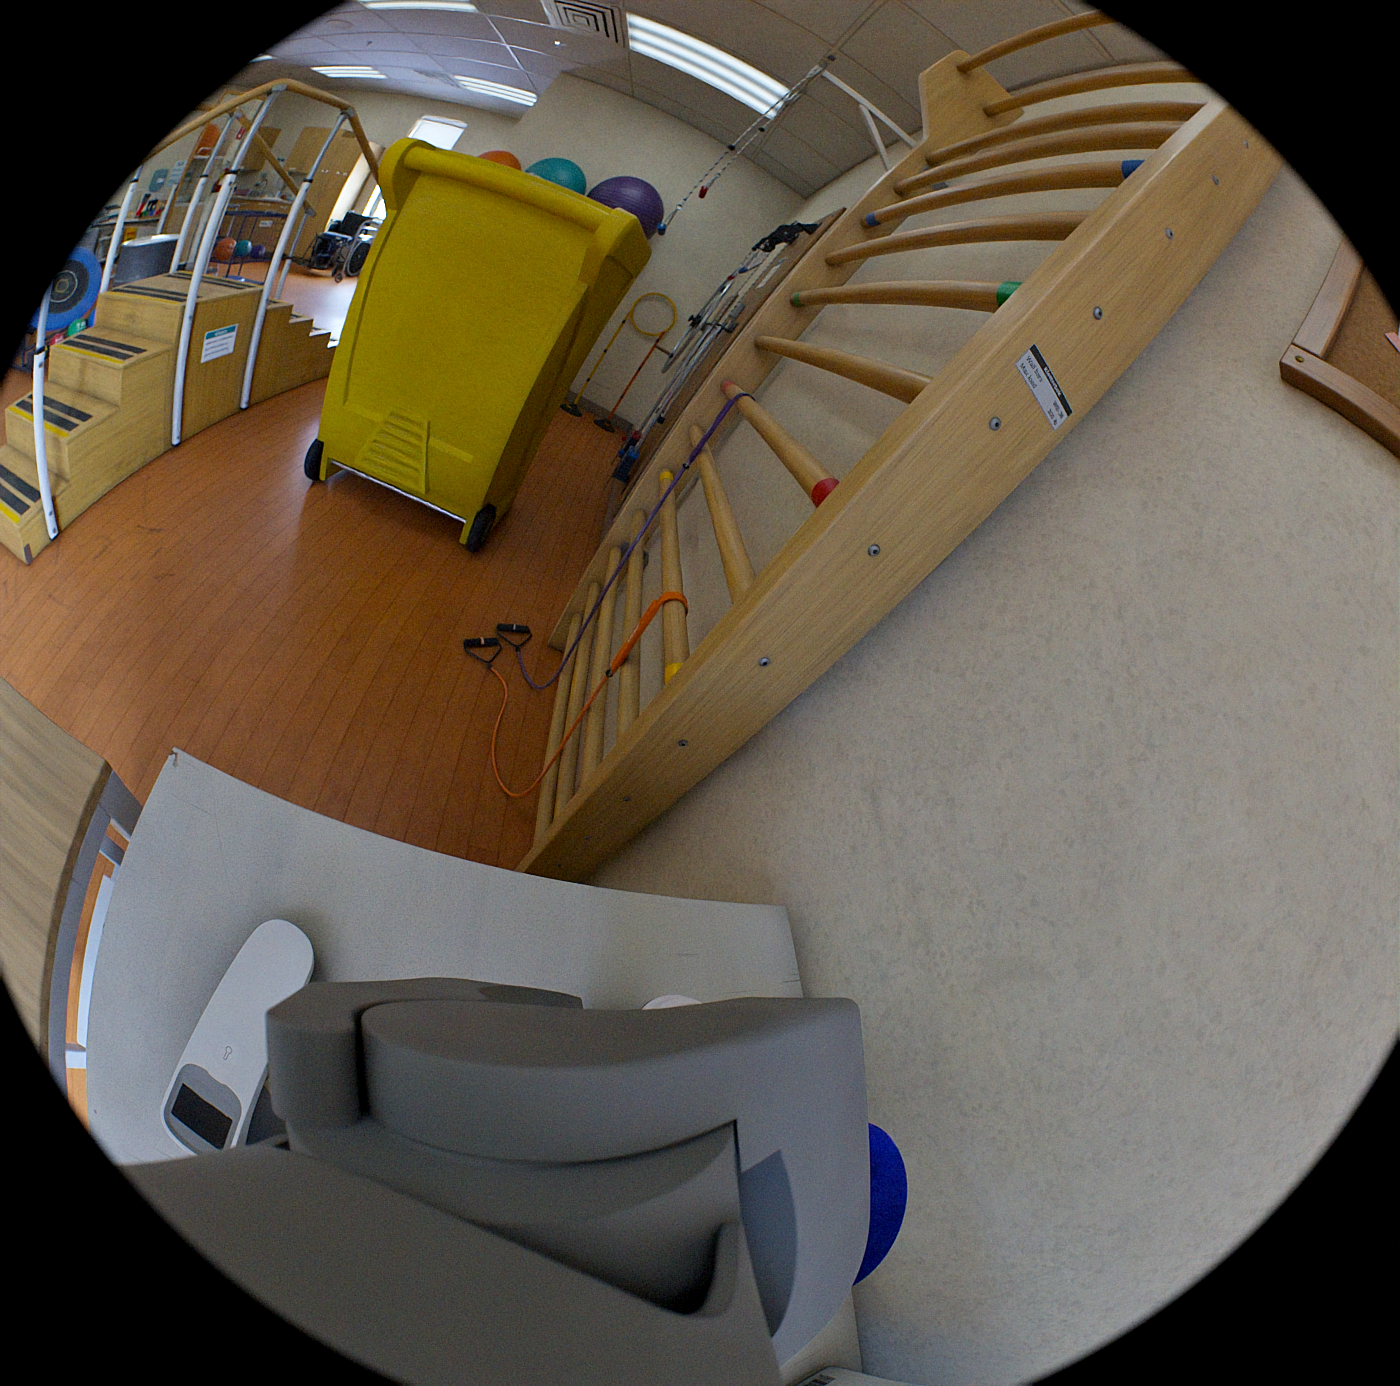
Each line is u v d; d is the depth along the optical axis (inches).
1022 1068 6.29
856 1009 3.08
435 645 46.17
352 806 29.87
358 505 49.79
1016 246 13.72
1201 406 6.28
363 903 6.83
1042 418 9.65
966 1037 7.88
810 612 14.50
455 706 43.32
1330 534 3.00
